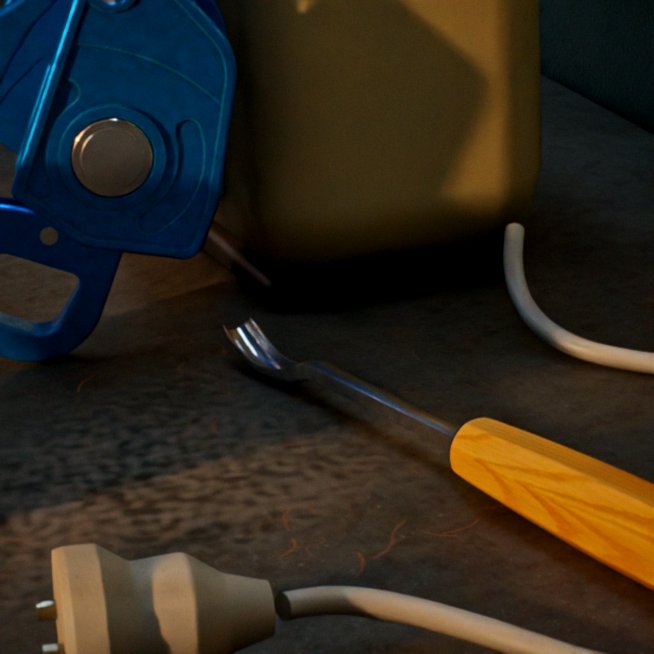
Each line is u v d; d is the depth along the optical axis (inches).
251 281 23.06
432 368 20.34
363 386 18.45
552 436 18.25
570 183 27.94
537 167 22.92
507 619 14.60
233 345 20.45
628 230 25.28
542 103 33.77
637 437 18.09
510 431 16.47
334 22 20.60
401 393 19.64
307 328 21.90
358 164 21.36
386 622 14.67
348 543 16.13
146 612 13.11
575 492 15.27
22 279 24.52
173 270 24.53
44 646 13.04
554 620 14.53
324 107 20.96
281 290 22.42
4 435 19.04
